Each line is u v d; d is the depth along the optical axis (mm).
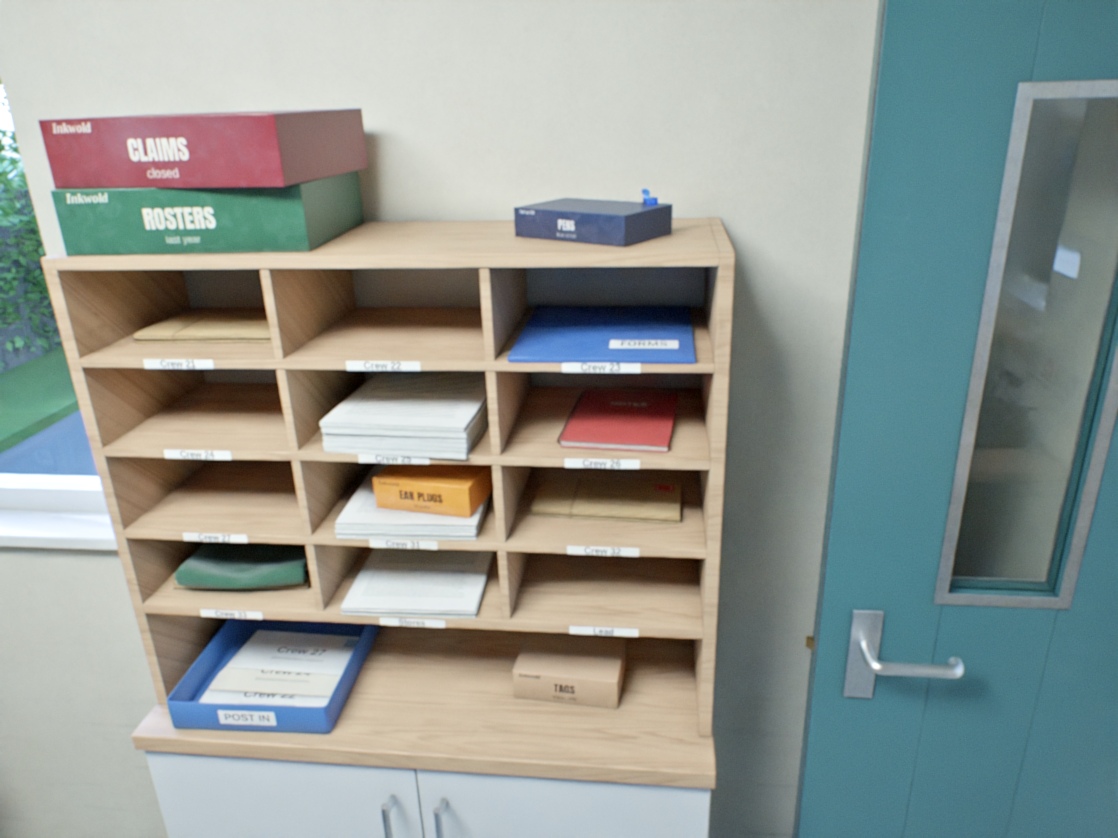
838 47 1153
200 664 1386
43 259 1087
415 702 1347
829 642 1257
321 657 1445
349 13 1210
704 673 1212
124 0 1239
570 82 1210
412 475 1212
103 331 1185
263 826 1354
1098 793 1304
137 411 1266
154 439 1212
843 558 1201
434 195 1295
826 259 1263
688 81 1192
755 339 1322
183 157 1022
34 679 1783
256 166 1008
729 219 1257
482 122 1246
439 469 1229
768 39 1160
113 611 1686
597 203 1129
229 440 1200
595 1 1167
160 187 1044
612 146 1237
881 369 1091
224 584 1285
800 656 1536
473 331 1208
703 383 1284
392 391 1243
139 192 1051
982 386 1081
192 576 1286
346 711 1332
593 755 1228
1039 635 1212
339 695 1319
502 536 1168
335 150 1132
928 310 1055
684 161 1233
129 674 1746
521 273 1269
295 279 1138
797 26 1149
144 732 1301
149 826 1916
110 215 1065
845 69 1163
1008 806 1334
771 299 1295
